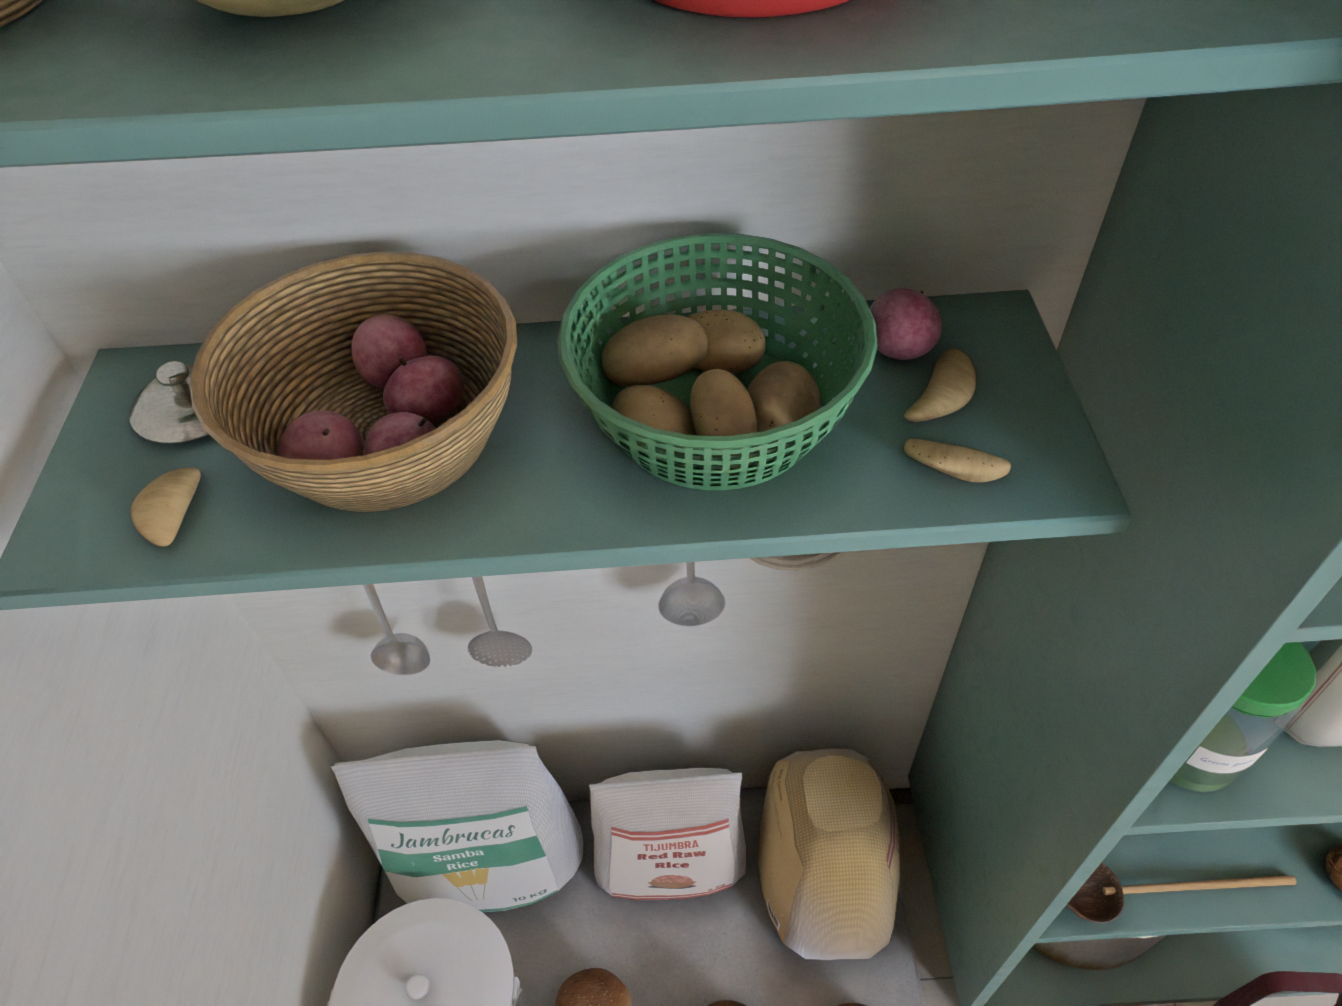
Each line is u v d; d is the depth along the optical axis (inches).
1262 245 25.28
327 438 28.89
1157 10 19.13
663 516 29.32
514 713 58.45
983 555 48.90
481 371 32.31
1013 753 46.44
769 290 32.59
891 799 57.14
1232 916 48.23
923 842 65.25
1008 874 48.47
